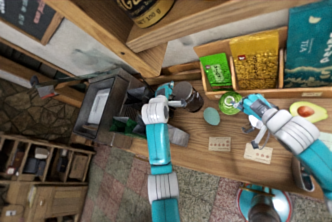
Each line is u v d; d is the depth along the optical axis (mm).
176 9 203
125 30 265
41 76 1630
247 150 471
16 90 1897
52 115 2322
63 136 2482
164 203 315
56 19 484
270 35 325
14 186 1847
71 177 2303
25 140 1742
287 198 845
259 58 390
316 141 224
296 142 223
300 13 254
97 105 879
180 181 1495
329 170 216
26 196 1965
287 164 387
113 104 705
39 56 869
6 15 503
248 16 154
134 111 817
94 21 215
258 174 427
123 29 261
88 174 2578
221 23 175
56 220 2083
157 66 347
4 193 1760
